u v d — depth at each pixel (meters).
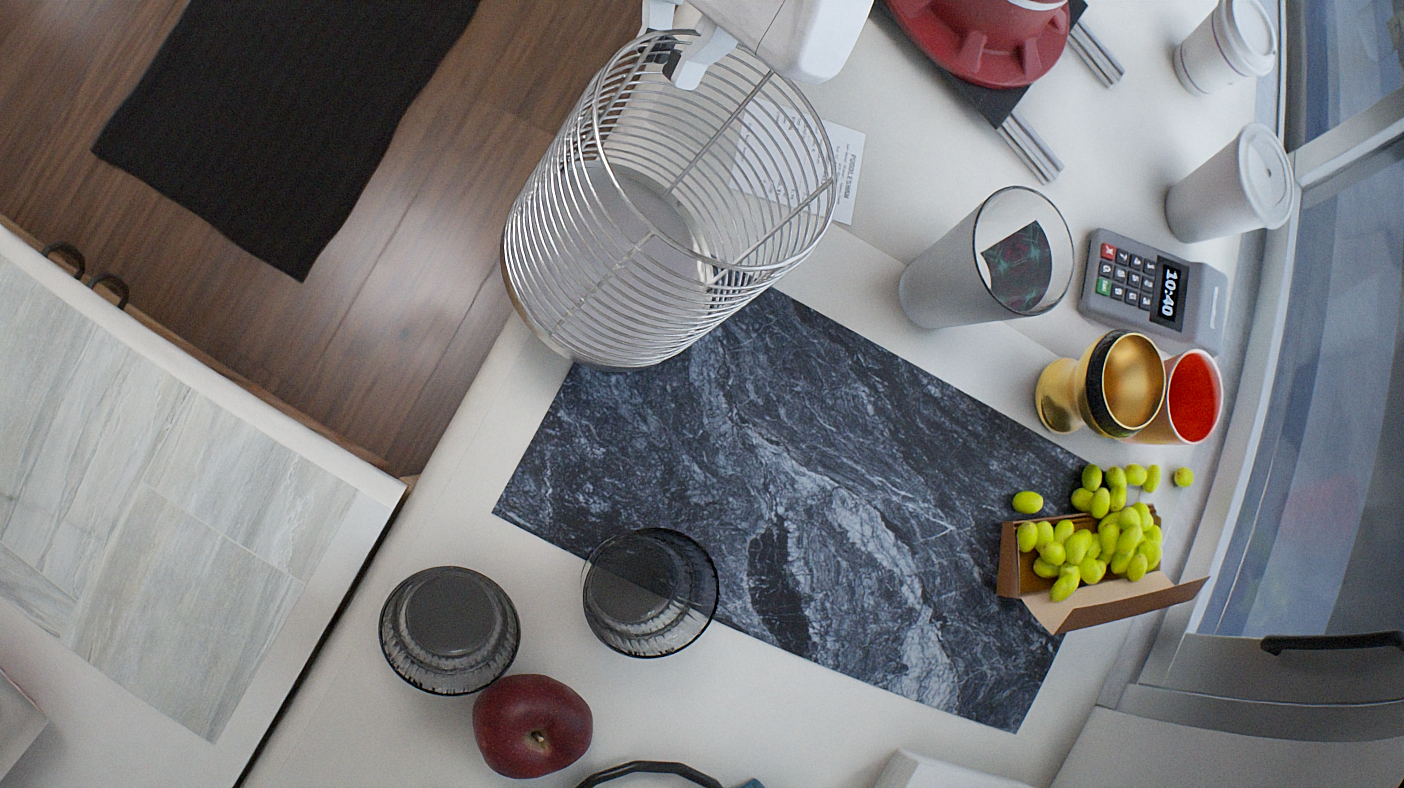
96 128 1.680
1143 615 0.624
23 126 1.672
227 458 0.634
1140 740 0.506
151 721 0.573
